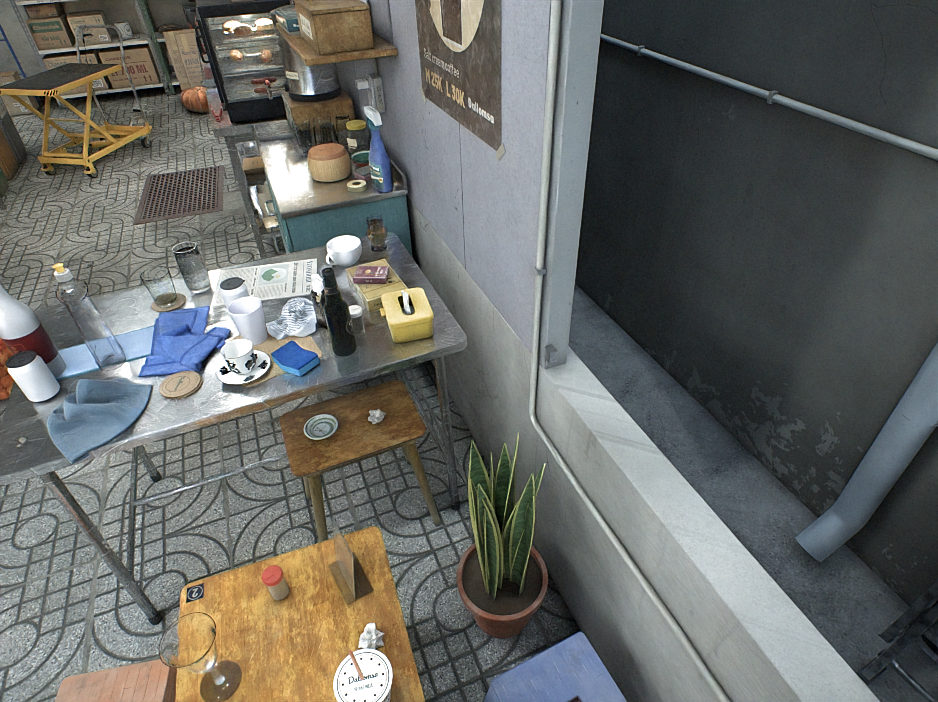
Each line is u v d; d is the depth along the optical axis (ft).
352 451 5.149
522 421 5.200
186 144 15.637
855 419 5.342
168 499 6.508
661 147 6.827
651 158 7.049
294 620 3.745
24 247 11.291
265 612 3.792
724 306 6.552
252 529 6.173
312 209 6.321
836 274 5.126
